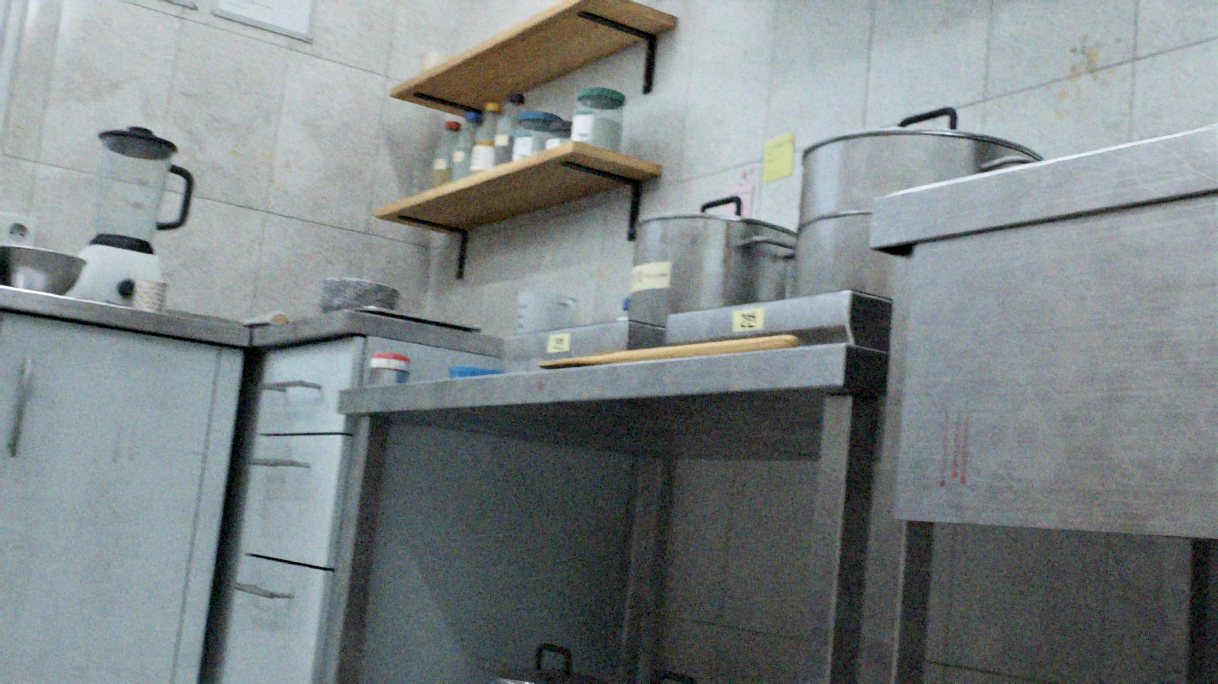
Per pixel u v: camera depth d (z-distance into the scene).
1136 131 1.767
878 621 1.165
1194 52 1.714
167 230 3.113
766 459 2.234
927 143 1.452
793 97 2.365
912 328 1.164
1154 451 0.952
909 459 1.143
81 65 3.031
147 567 2.470
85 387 2.429
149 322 2.472
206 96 3.180
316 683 2.157
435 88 3.234
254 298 3.216
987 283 1.103
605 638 2.451
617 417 1.739
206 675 2.616
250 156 3.229
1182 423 0.938
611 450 2.396
